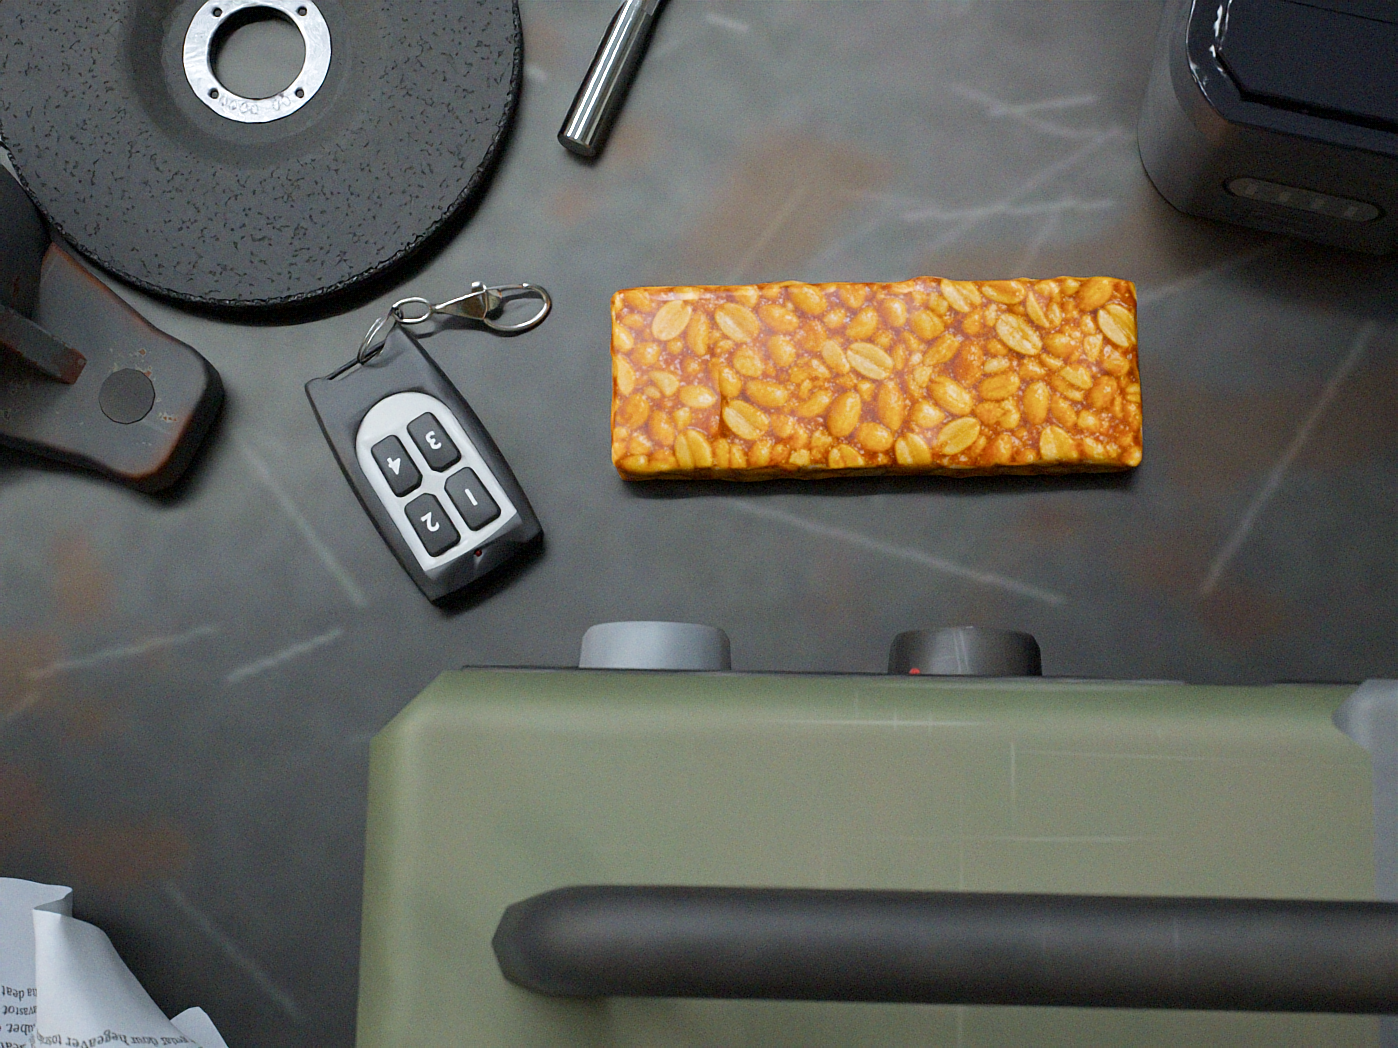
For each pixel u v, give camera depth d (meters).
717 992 0.362
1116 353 0.570
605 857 0.413
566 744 0.417
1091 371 0.569
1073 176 0.593
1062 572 0.576
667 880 0.412
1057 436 0.567
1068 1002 0.361
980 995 0.360
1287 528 0.576
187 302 0.586
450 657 0.576
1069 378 0.569
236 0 0.601
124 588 0.582
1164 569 0.575
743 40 0.602
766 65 0.600
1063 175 0.593
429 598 0.568
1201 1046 0.405
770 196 0.594
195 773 0.573
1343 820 0.411
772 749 0.415
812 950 0.358
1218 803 0.412
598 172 0.597
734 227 0.593
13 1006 0.563
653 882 0.412
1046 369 0.570
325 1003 0.563
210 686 0.577
